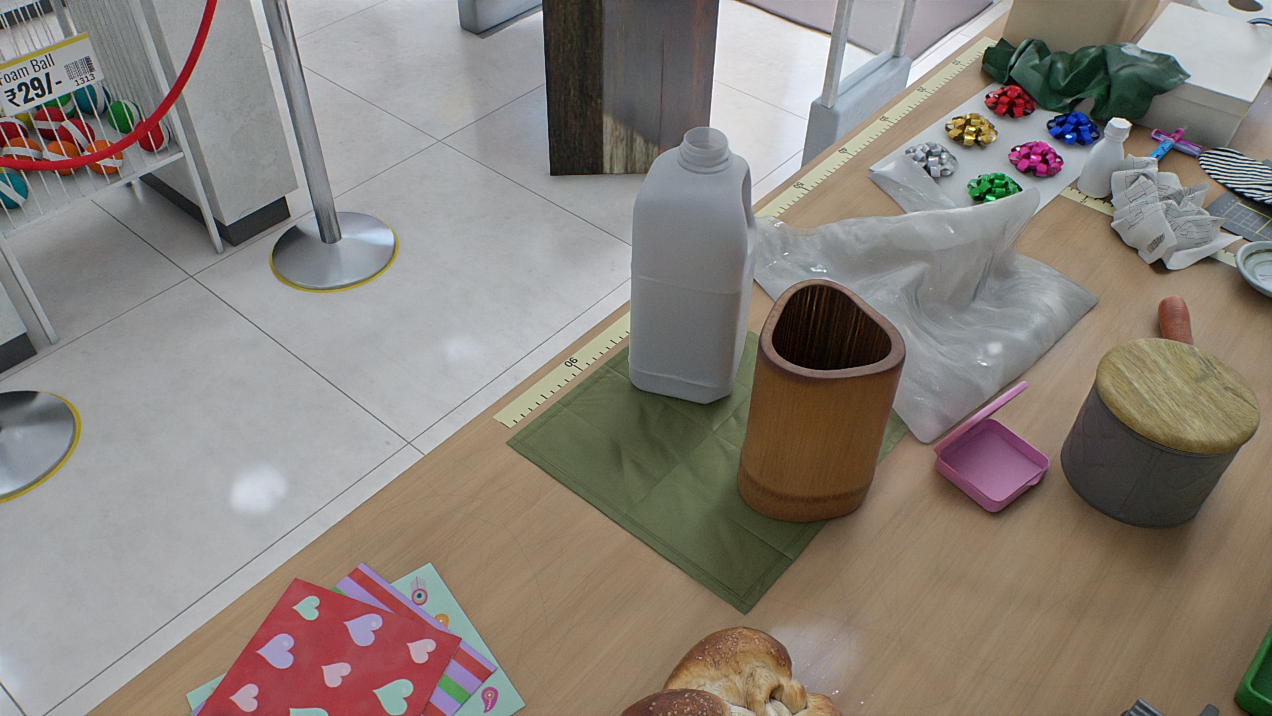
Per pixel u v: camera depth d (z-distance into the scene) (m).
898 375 0.762
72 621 1.787
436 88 3.100
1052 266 1.113
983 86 1.387
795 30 3.403
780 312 0.789
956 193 1.204
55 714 1.665
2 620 1.786
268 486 2.006
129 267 2.476
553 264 2.508
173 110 2.238
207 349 2.277
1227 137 1.266
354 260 2.467
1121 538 0.856
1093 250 1.134
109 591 1.831
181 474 2.024
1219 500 0.886
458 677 0.754
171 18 2.128
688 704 0.665
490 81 3.134
